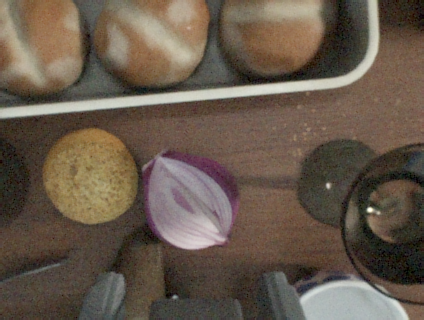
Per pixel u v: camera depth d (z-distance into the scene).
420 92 0.378
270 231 0.392
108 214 0.370
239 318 0.160
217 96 0.315
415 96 0.378
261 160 0.387
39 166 0.395
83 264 0.401
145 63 0.331
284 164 0.387
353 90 0.380
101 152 0.360
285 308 0.210
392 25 0.374
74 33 0.342
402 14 0.373
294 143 0.385
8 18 0.335
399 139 0.382
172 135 0.388
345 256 0.391
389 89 0.378
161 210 0.340
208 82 0.373
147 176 0.345
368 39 0.309
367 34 0.311
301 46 0.324
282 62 0.329
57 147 0.368
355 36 0.329
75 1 0.375
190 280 0.398
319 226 0.390
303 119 0.383
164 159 0.345
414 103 0.379
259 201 0.390
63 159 0.360
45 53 0.333
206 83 0.372
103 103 0.318
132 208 0.395
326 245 0.391
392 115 0.380
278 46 0.323
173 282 0.399
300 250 0.392
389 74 0.377
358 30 0.324
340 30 0.354
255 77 0.347
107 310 0.207
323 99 0.381
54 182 0.363
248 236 0.393
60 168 0.360
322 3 0.324
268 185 0.389
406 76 0.377
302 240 0.392
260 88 0.313
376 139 0.382
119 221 0.396
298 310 0.209
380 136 0.382
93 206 0.361
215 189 0.334
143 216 0.395
